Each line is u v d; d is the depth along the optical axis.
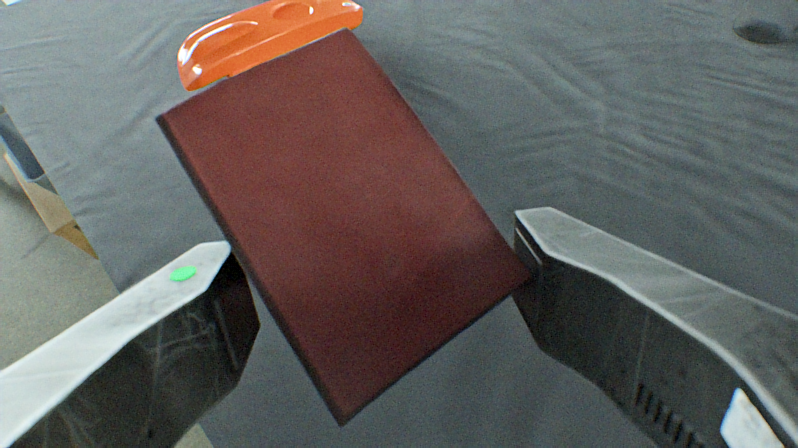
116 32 0.398
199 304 0.076
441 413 0.178
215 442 0.179
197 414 0.079
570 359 0.082
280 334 0.205
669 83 0.287
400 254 0.085
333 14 0.325
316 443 0.175
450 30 0.349
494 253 0.089
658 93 0.282
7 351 0.971
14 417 0.052
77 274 1.080
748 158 0.243
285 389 0.189
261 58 0.308
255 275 0.080
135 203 0.265
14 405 0.054
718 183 0.235
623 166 0.248
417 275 0.085
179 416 0.075
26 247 1.148
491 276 0.087
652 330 0.063
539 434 0.170
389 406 0.181
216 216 0.082
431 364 0.190
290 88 0.091
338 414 0.076
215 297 0.080
